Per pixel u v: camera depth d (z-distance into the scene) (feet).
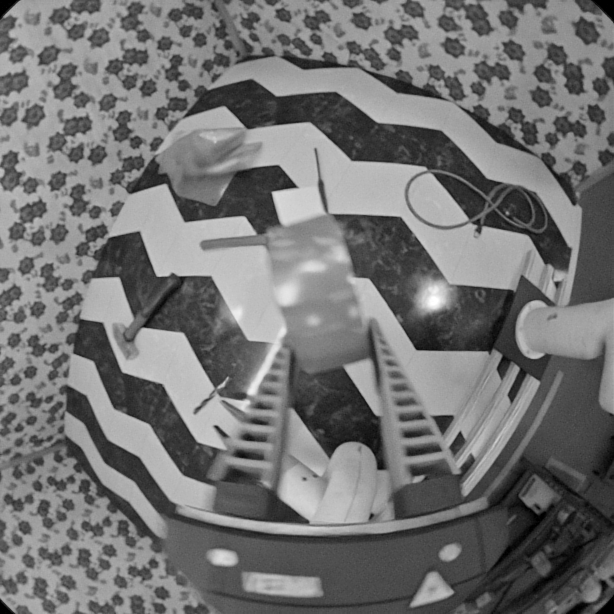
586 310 0.699
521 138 1.318
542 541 1.554
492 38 0.625
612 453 2.378
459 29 0.722
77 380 2.068
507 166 1.408
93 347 2.007
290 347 0.444
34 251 1.244
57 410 1.990
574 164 1.032
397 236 1.562
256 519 0.221
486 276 1.439
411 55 1.230
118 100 1.213
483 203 1.453
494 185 1.435
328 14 1.081
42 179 1.018
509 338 1.311
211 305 1.759
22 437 1.370
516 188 1.383
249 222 1.741
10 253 0.994
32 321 1.436
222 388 1.684
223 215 1.783
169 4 0.740
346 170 1.640
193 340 1.774
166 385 1.807
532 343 1.169
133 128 1.563
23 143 0.669
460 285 1.474
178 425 1.776
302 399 1.617
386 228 1.576
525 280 1.300
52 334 1.739
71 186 1.333
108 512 1.794
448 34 0.824
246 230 1.742
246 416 0.324
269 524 0.215
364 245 1.597
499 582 1.591
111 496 1.963
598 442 2.668
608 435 2.566
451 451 1.414
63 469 1.806
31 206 1.035
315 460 1.579
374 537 0.169
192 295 1.793
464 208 1.481
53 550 0.702
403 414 0.315
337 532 0.203
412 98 1.569
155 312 1.852
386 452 0.319
